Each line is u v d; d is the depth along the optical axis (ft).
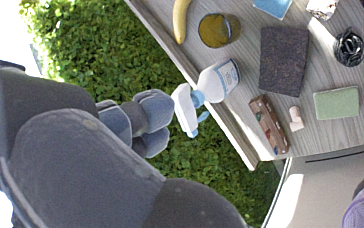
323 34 0.601
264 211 4.752
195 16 1.150
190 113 0.838
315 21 0.595
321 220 0.835
